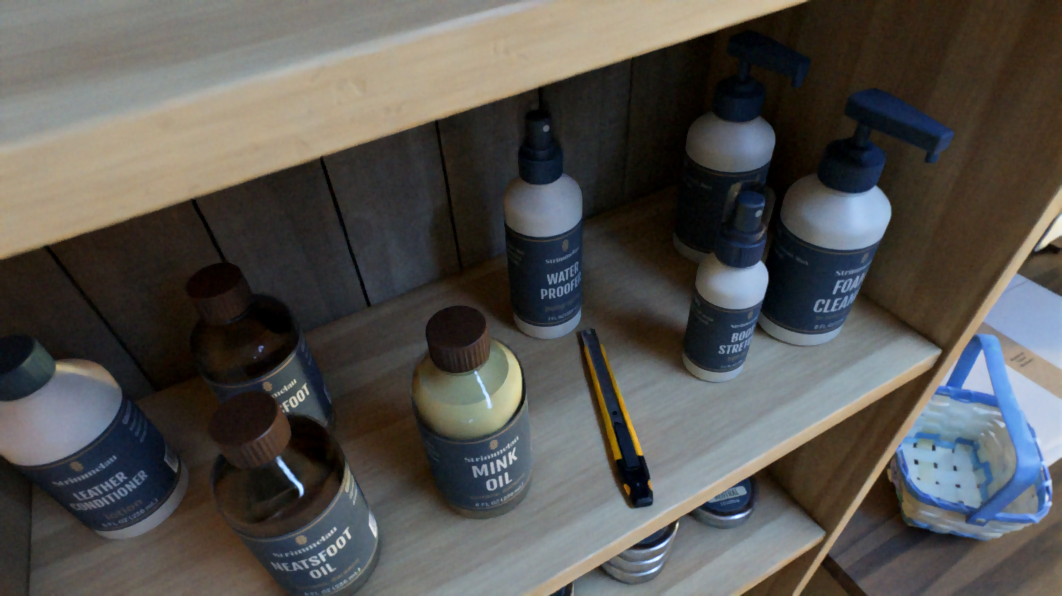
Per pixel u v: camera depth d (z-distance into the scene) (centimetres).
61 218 11.4
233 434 26.1
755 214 34.6
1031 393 97.7
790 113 47.6
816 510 64.0
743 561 62.2
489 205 50.6
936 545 83.8
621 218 56.5
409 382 44.9
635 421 41.3
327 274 47.2
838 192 37.5
